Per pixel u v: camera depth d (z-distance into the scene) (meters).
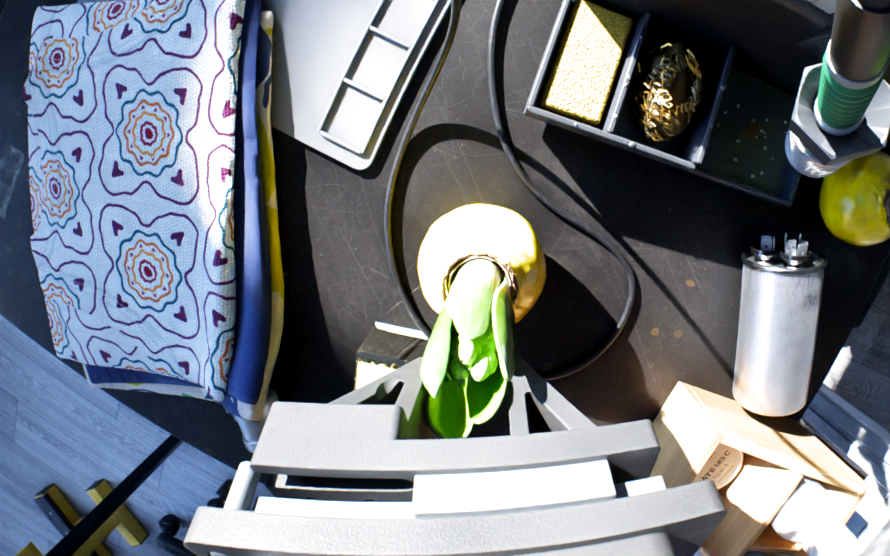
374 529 0.059
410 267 0.230
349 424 0.078
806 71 0.146
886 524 0.332
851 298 0.293
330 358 0.223
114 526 0.724
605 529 0.065
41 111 0.163
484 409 0.112
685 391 0.255
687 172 0.258
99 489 0.741
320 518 0.059
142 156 0.182
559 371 0.249
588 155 0.246
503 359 0.110
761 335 0.233
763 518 0.208
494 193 0.237
